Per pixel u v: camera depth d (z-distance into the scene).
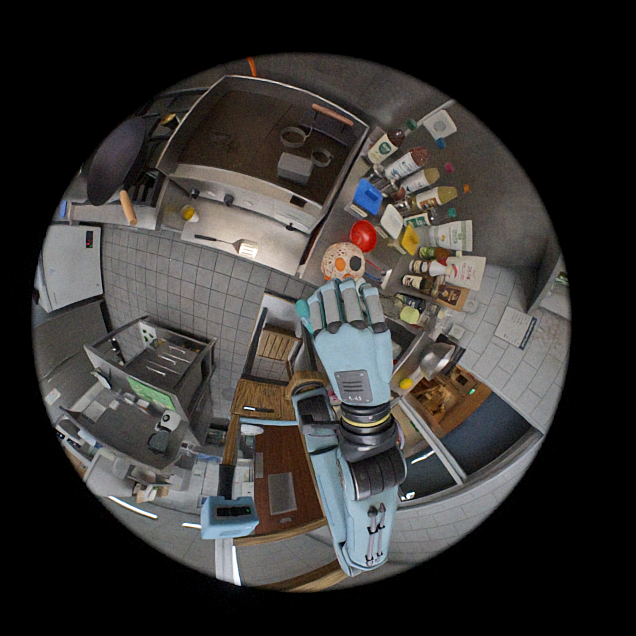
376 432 0.079
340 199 0.296
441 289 0.296
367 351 0.090
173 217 0.270
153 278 0.825
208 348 1.101
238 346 1.423
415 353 0.403
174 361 0.709
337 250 0.278
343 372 0.104
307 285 1.262
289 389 0.448
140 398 0.504
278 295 1.178
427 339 0.385
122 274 0.641
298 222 0.384
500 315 0.215
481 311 0.322
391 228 0.286
